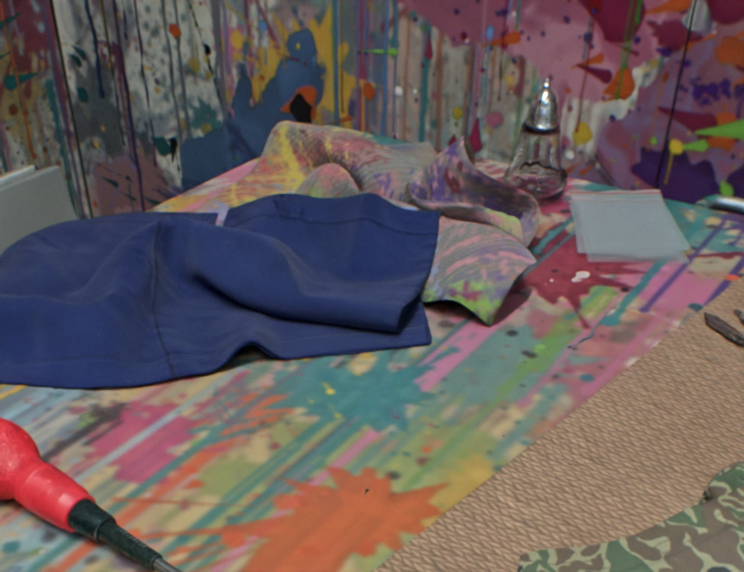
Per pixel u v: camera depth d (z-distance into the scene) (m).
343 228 0.641
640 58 0.765
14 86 1.075
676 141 0.785
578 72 0.798
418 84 0.884
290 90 0.965
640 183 0.821
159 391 0.529
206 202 0.731
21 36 1.059
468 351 0.563
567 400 0.522
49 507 0.421
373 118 0.930
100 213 1.230
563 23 0.782
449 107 0.880
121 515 0.447
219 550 0.428
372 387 0.532
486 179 0.657
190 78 1.027
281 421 0.507
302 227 0.657
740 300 0.603
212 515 0.447
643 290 0.622
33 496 0.424
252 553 0.427
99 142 1.159
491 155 0.883
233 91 1.005
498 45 0.822
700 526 0.414
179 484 0.465
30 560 0.423
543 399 0.523
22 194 1.089
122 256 0.577
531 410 0.515
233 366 0.549
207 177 1.093
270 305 0.578
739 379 0.531
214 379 0.539
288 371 0.545
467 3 0.817
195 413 0.512
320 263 0.643
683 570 0.406
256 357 0.557
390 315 0.559
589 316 0.595
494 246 0.594
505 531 0.432
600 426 0.496
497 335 0.577
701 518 0.416
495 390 0.530
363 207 0.632
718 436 0.489
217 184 0.762
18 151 1.111
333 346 0.562
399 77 0.891
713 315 0.588
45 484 0.423
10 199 1.078
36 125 1.119
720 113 0.755
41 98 1.111
